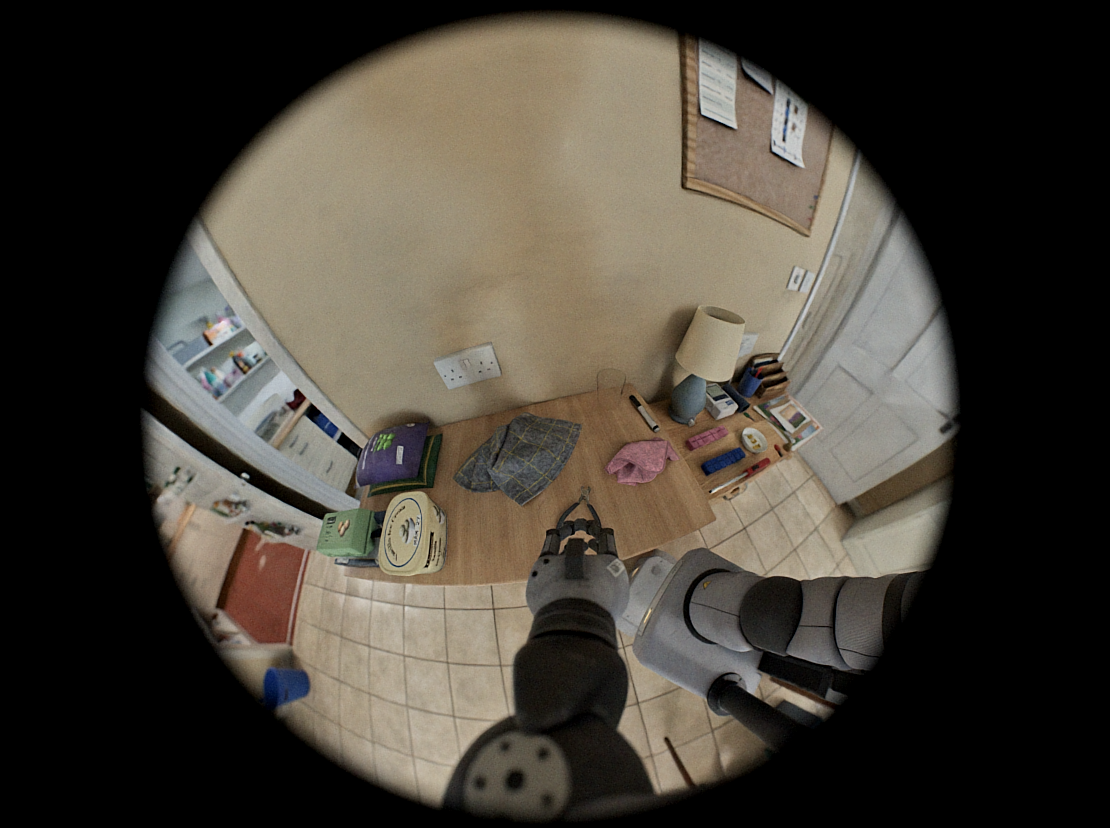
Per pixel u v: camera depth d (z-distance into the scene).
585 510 0.365
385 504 0.410
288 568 0.820
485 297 0.352
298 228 0.130
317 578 0.829
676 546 0.928
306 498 0.802
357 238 0.196
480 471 0.437
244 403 0.664
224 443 0.308
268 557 0.833
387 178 0.146
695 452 0.506
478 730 0.331
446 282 0.311
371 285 0.266
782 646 0.074
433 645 0.659
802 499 0.829
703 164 0.167
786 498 0.885
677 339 0.503
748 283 0.373
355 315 0.293
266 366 0.872
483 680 0.542
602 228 0.283
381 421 0.516
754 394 0.612
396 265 0.258
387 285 0.278
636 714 0.357
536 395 0.571
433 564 0.278
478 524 0.367
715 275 0.361
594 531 0.218
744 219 0.244
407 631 0.697
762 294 0.398
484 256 0.293
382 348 0.365
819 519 0.687
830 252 0.234
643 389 0.634
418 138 0.115
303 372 0.318
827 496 0.750
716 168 0.167
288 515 0.597
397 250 0.240
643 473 0.390
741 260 0.325
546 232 0.280
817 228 0.200
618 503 0.363
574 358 0.502
